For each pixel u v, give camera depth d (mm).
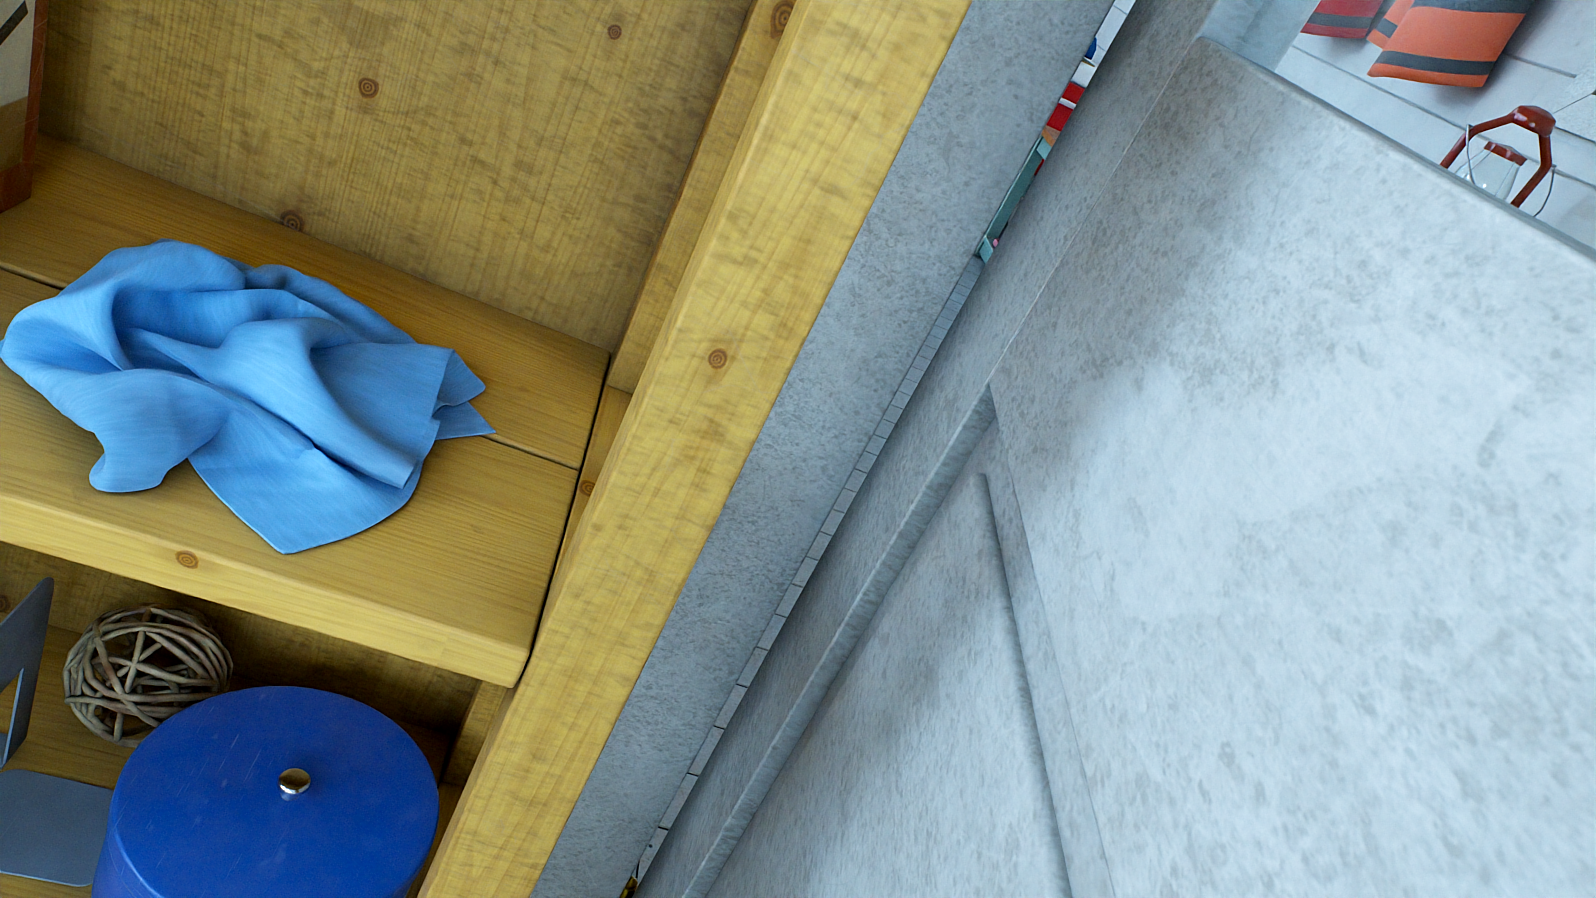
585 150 547
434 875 451
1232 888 224
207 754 578
